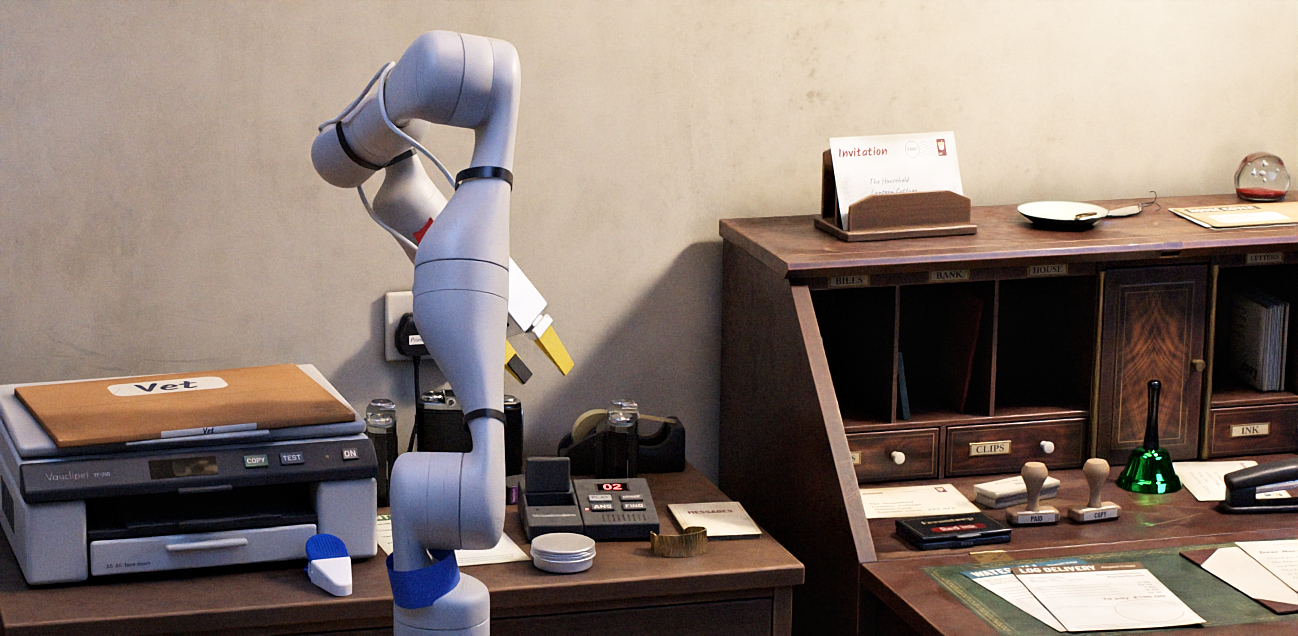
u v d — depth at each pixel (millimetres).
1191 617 3239
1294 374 3843
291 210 3748
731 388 3852
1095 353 3752
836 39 3847
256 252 3750
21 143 3659
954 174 3766
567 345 3863
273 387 3561
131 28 3656
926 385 3897
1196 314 3776
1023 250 3665
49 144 3667
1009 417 3755
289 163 3734
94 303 3722
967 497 3678
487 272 2980
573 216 3826
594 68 3789
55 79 3651
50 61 3645
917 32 3868
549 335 3408
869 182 3737
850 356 3850
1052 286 3861
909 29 3865
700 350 3902
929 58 3879
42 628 3262
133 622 3282
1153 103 3959
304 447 3422
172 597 3338
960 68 3891
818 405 3544
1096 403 3764
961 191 3763
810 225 3804
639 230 3849
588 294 3853
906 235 3723
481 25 3746
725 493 3899
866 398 3803
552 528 3511
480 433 2938
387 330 3799
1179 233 3750
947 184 3761
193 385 3571
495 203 3004
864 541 3455
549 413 3878
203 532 3397
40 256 3695
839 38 3848
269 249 3753
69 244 3699
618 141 3817
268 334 3777
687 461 3836
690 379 3908
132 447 3395
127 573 3396
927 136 3768
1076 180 3960
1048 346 3883
